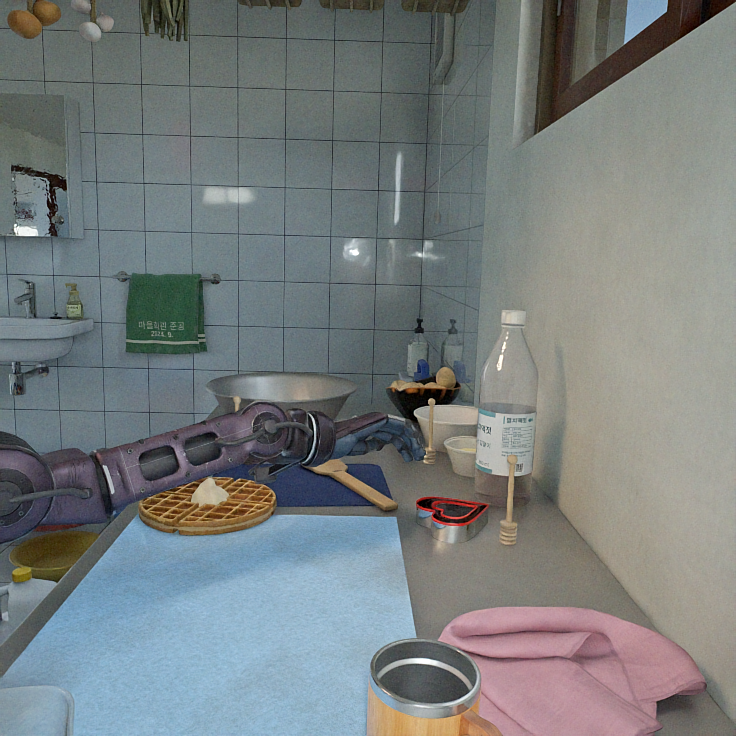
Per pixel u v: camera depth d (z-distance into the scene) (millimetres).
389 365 3056
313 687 539
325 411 1221
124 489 653
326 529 850
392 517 896
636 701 524
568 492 934
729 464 542
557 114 1241
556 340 1005
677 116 644
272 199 2929
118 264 2963
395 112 2880
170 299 2905
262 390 1400
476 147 1709
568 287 956
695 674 538
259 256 2968
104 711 504
